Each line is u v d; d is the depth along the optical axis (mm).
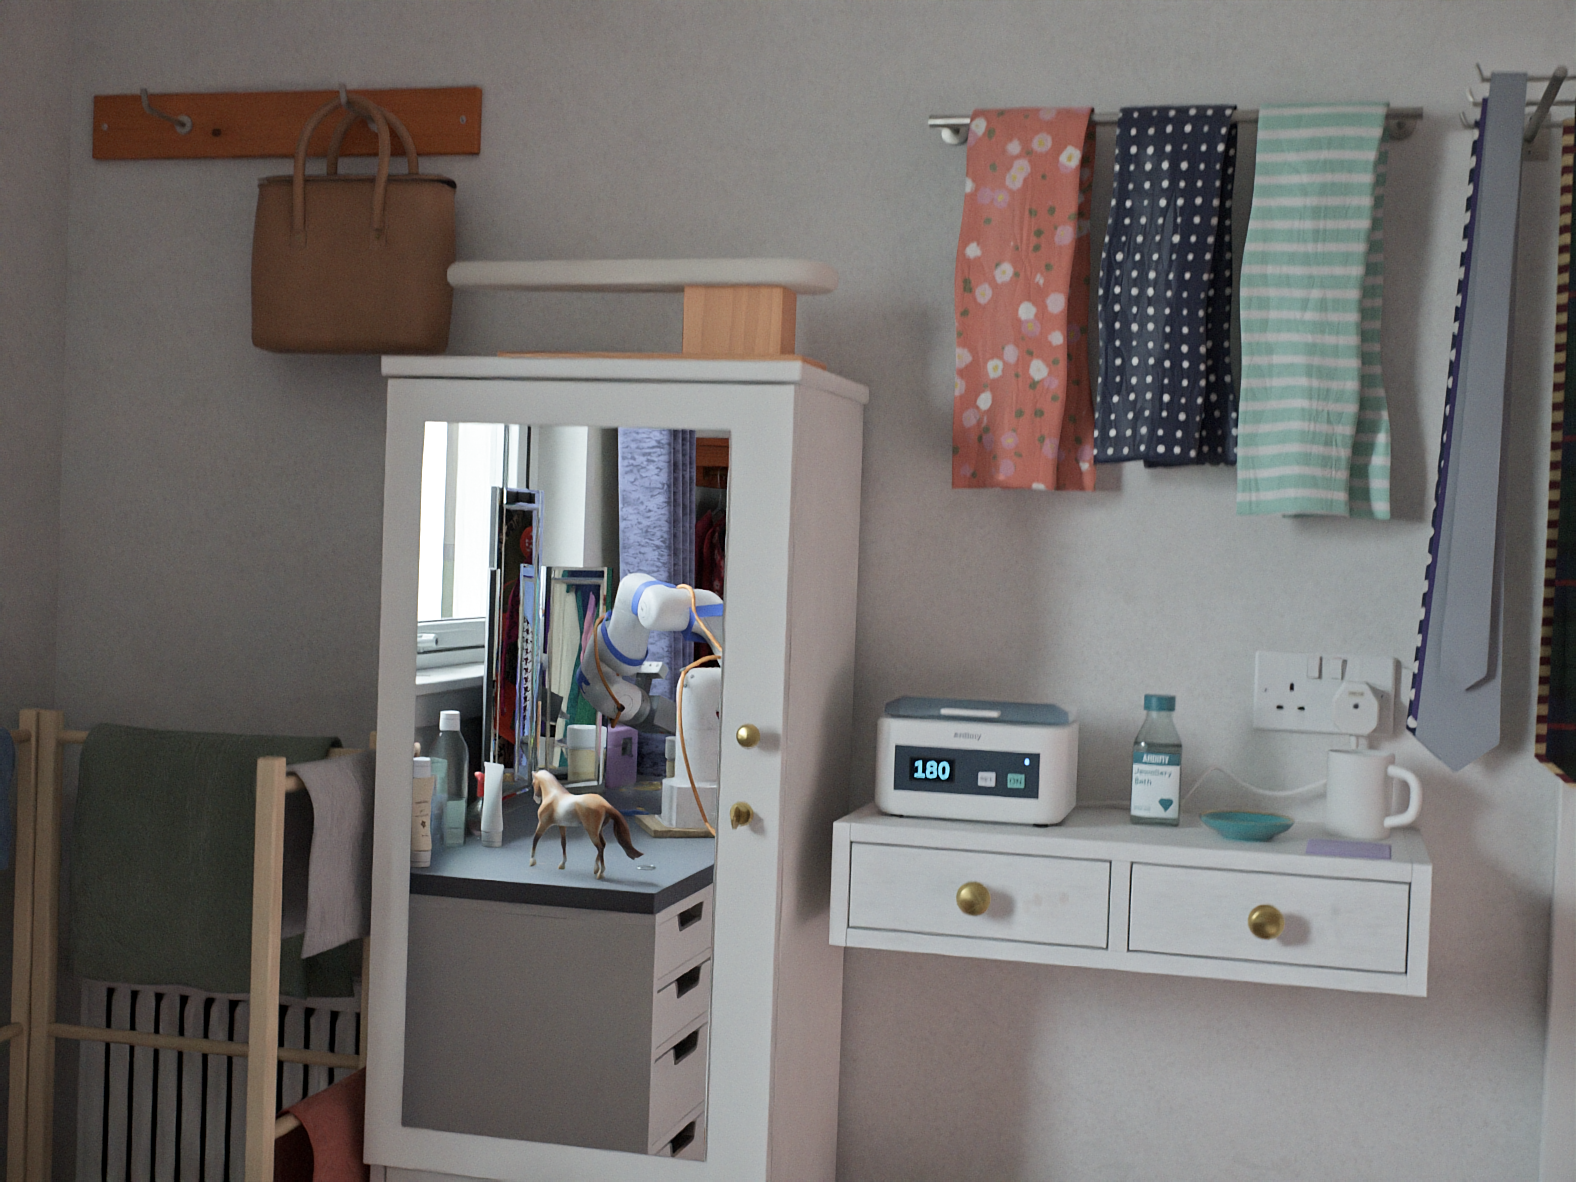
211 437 2561
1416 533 2197
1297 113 2155
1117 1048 2285
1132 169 2192
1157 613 2267
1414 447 2196
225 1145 2470
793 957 2113
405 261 2378
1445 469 2031
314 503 2526
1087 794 2289
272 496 2540
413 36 2484
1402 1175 2209
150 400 2582
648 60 2409
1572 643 1994
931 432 2329
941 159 2322
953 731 2106
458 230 2473
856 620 2354
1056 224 2215
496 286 2265
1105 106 2274
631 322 2418
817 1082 2241
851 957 2361
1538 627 2166
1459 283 2128
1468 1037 2190
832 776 2251
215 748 2365
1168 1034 2270
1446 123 2183
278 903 2045
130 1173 2504
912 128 2330
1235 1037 2252
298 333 2413
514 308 2456
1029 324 2218
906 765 2118
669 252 2405
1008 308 2221
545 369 2091
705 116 2392
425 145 2466
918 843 2063
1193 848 1994
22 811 2444
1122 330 2201
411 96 2470
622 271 2185
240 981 2358
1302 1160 2235
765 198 2375
